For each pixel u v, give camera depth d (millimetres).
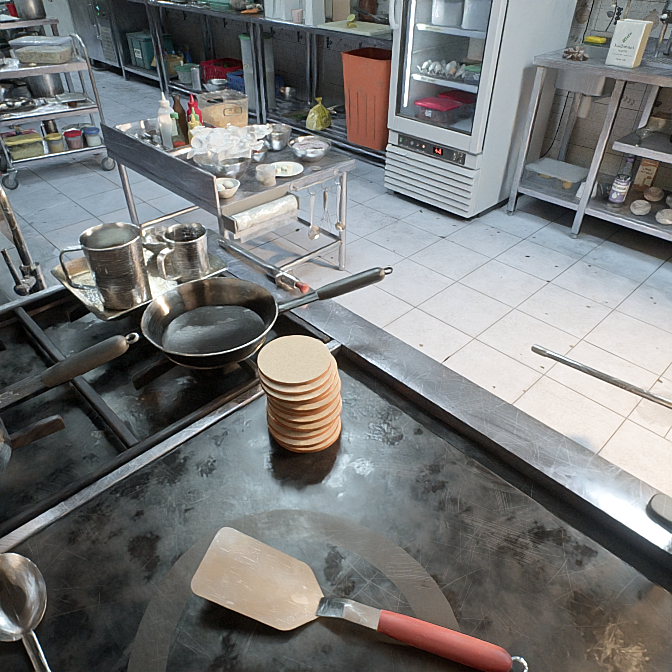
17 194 3588
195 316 929
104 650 531
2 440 664
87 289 940
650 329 2409
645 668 519
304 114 4591
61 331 1001
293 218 2913
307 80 4859
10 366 922
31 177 3827
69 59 3553
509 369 2192
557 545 622
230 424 770
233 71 5395
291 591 567
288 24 3908
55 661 523
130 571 596
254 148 2184
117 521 645
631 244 3046
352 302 2576
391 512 656
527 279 2745
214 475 699
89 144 3812
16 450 775
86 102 3741
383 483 690
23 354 947
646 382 2131
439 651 516
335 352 916
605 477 697
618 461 1818
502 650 515
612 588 582
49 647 533
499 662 505
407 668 519
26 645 527
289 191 2261
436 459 721
